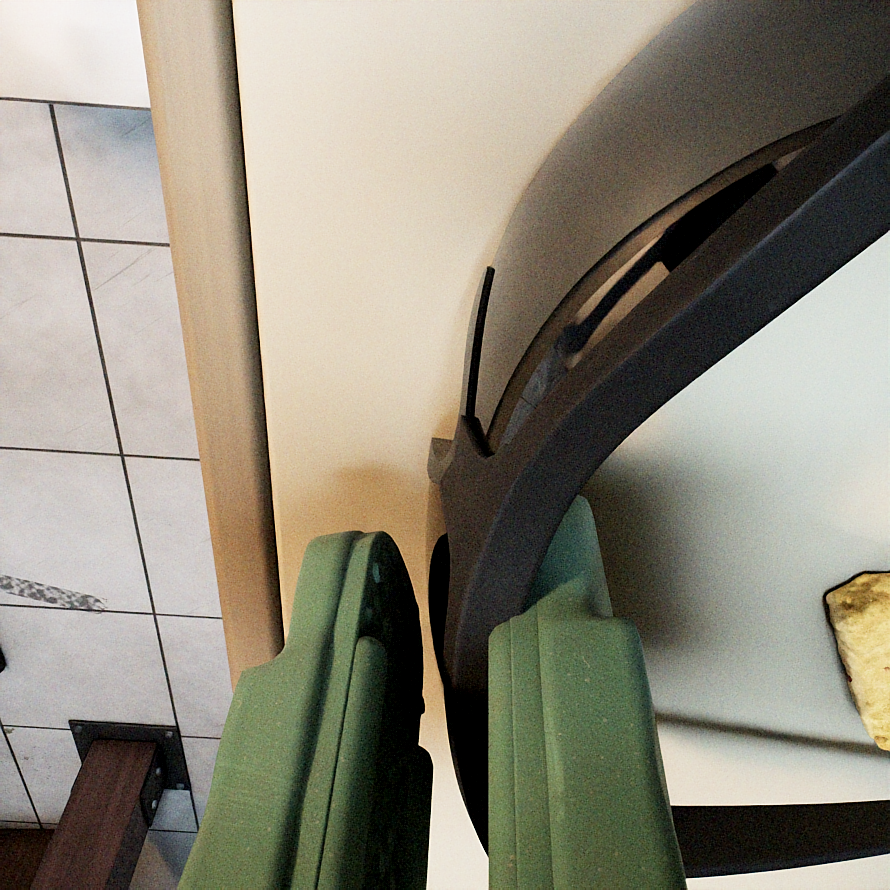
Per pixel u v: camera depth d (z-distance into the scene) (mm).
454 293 126
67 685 1436
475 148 114
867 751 185
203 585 1292
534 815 80
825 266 70
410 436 141
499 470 91
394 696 113
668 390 79
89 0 257
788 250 69
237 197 119
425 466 144
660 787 80
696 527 150
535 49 107
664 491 146
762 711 178
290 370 134
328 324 130
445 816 204
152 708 1464
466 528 99
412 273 125
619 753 83
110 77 269
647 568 156
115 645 1375
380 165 116
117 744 1495
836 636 157
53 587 1302
